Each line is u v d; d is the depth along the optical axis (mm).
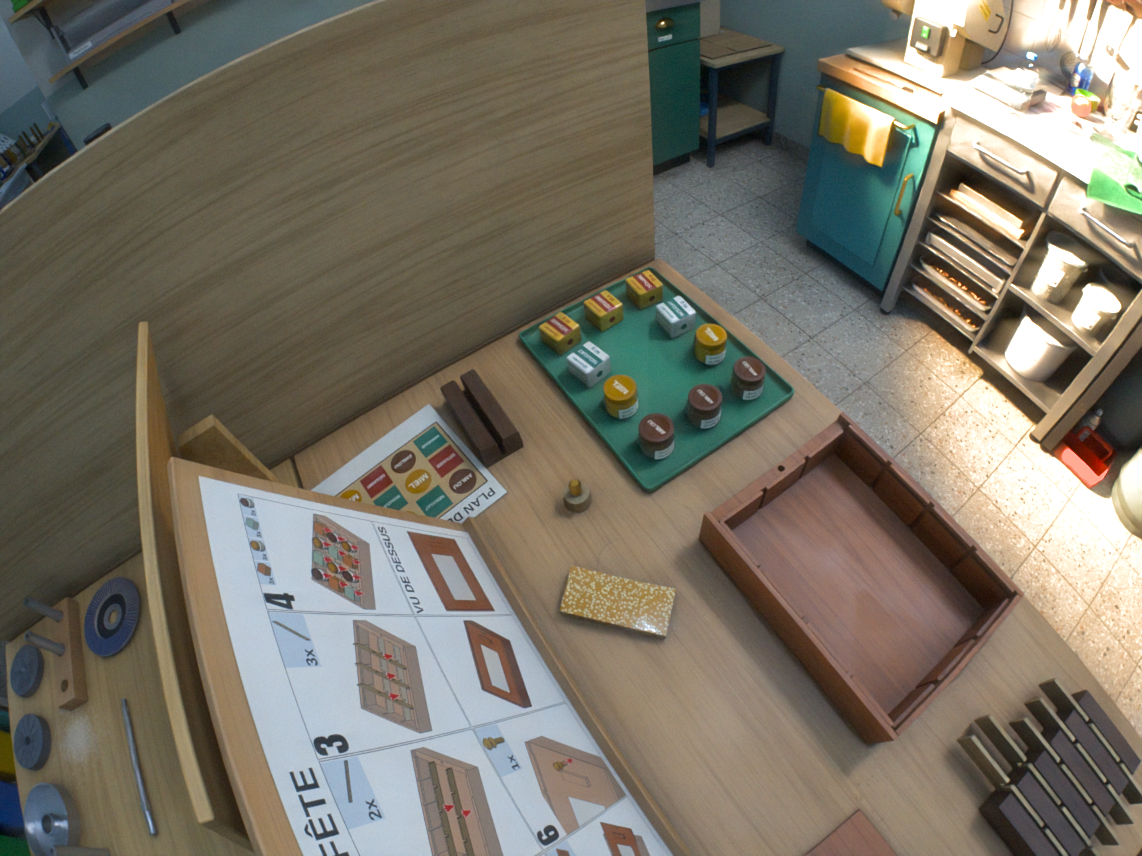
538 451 650
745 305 1931
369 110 460
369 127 472
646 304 752
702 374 680
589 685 492
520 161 593
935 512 478
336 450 689
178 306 477
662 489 602
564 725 436
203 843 416
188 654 300
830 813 392
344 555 401
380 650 353
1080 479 1345
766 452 611
